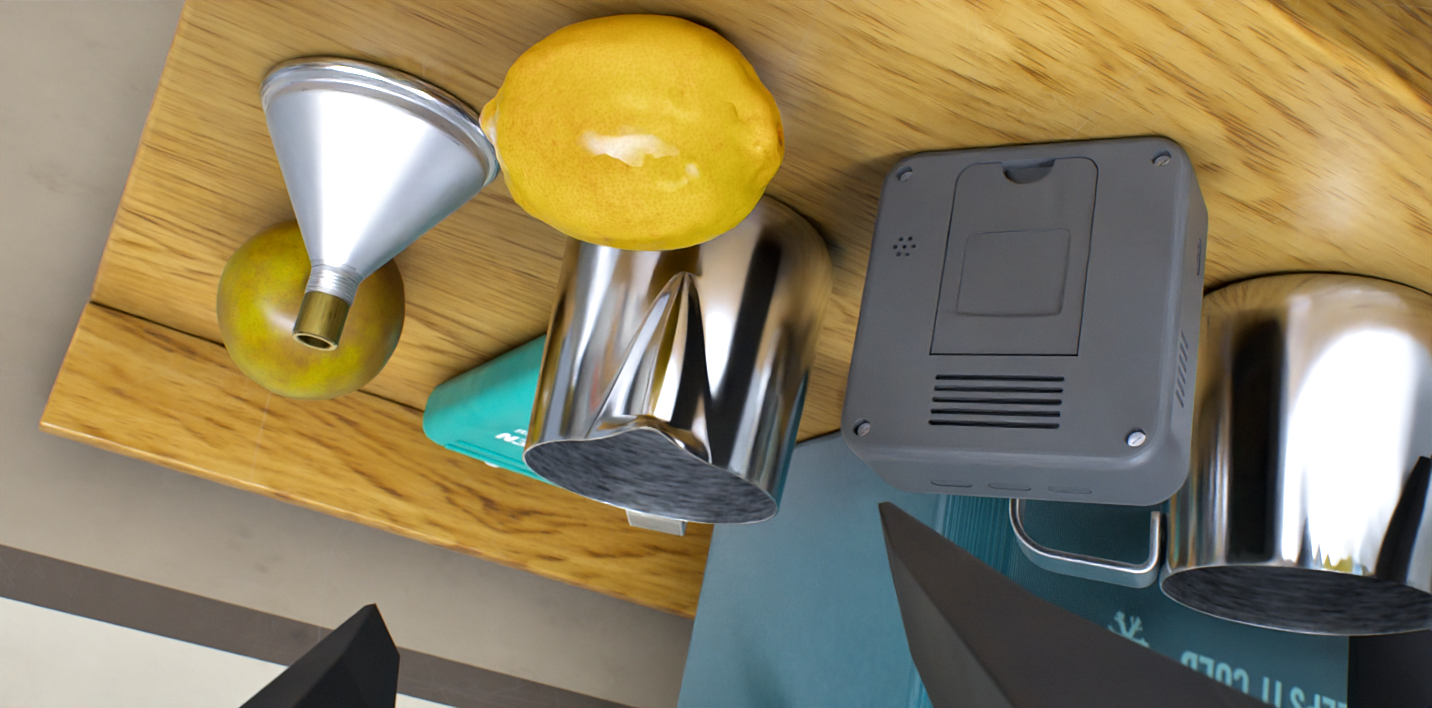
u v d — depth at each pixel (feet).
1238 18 0.896
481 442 1.930
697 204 0.960
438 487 2.187
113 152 2.184
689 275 1.201
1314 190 1.070
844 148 1.157
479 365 1.905
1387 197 1.059
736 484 1.366
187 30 1.195
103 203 2.159
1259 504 1.126
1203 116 1.007
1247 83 0.959
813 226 1.306
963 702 0.472
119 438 1.982
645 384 1.157
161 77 1.300
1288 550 1.101
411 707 2.205
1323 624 1.289
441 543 2.182
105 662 2.014
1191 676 0.388
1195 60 0.947
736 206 0.987
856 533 1.720
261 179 1.467
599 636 2.383
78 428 1.959
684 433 1.152
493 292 1.645
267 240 1.431
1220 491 1.156
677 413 1.153
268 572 2.149
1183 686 0.384
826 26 0.997
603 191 0.954
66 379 1.966
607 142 0.939
